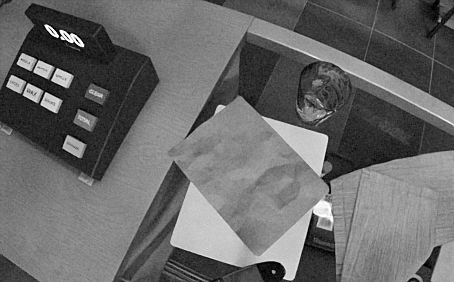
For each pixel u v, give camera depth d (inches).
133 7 24.86
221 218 18.91
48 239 18.18
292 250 18.28
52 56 19.48
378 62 67.59
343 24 71.22
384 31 71.13
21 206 18.85
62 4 25.24
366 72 22.90
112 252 18.11
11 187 19.29
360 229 18.61
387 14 73.37
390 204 19.16
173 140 20.72
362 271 17.35
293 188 19.30
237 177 19.63
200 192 19.38
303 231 18.68
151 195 19.43
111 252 18.10
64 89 19.06
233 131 20.81
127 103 18.94
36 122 19.03
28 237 18.15
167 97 21.82
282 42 23.63
